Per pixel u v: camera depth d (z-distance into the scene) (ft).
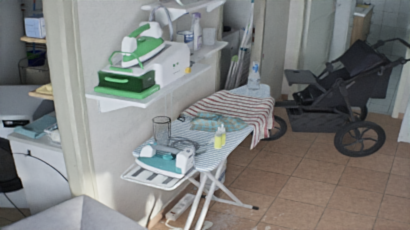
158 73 6.565
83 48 6.273
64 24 5.744
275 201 10.591
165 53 6.762
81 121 6.612
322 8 16.193
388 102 16.303
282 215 10.085
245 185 11.215
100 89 6.500
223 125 8.103
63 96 6.316
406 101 14.675
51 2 5.630
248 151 12.808
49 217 6.454
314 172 11.802
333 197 10.740
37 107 9.095
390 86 17.867
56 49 5.963
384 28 21.559
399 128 14.295
